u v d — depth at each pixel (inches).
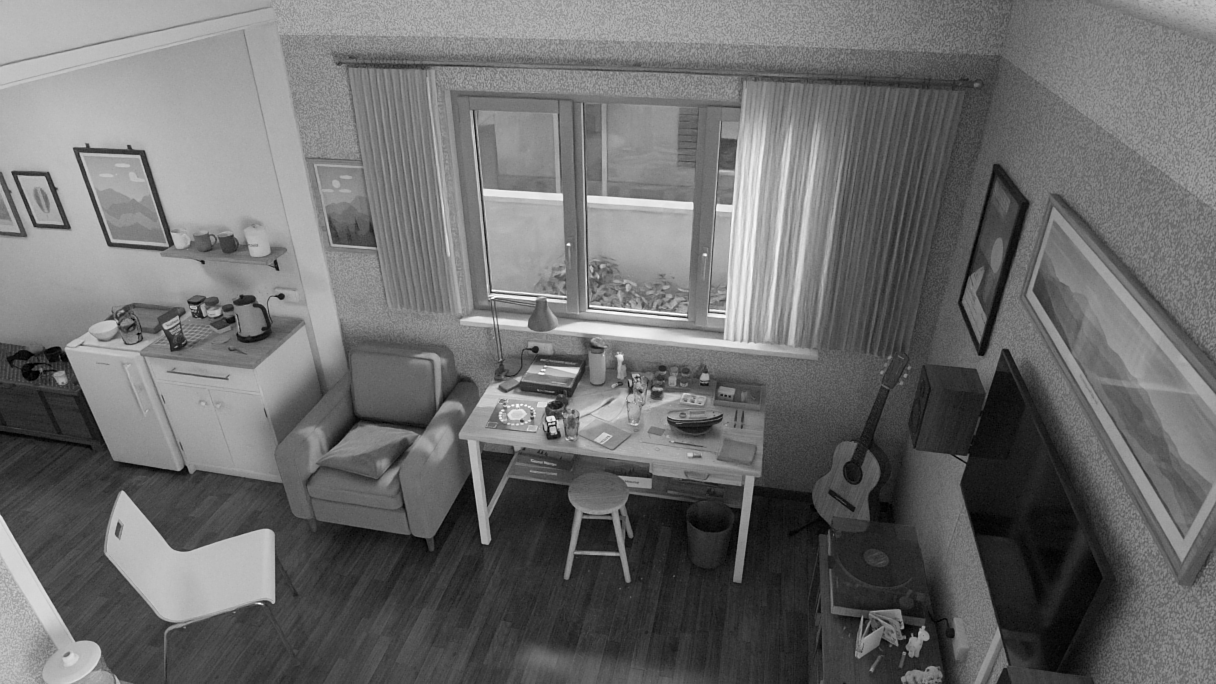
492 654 131.38
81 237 168.80
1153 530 57.18
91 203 163.17
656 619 137.83
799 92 119.65
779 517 160.68
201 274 167.09
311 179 148.72
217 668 128.46
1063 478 70.51
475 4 125.00
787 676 127.27
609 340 153.93
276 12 132.50
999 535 85.29
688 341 148.27
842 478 147.43
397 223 146.78
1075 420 75.60
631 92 127.39
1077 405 75.43
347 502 145.74
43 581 144.82
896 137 120.28
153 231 163.25
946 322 130.58
